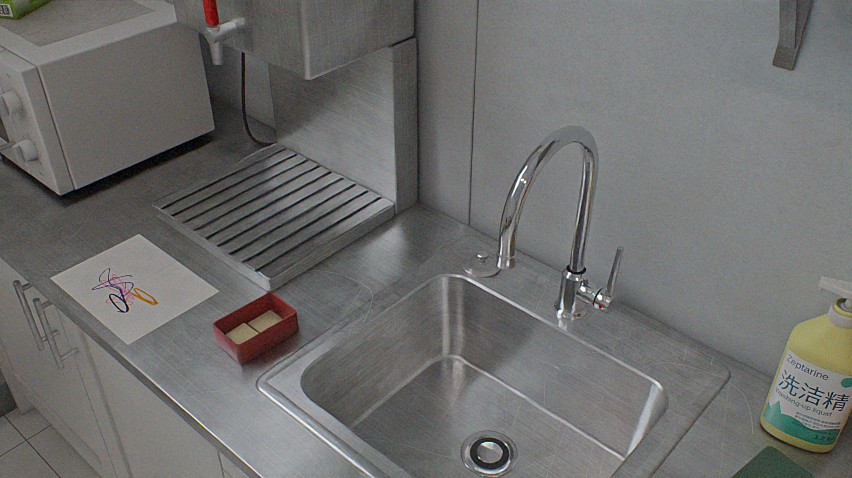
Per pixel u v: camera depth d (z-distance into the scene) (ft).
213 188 4.960
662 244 3.904
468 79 4.283
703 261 3.787
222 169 5.141
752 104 3.279
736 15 3.160
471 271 4.413
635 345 3.975
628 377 3.886
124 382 4.685
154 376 3.808
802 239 3.396
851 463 3.414
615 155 3.856
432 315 4.518
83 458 6.960
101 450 5.787
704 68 3.350
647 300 4.129
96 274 4.423
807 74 3.077
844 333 3.135
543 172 4.218
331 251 4.545
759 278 3.623
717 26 3.232
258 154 5.293
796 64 3.088
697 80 3.395
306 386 3.856
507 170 4.390
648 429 3.893
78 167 4.974
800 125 3.184
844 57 2.959
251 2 3.903
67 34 4.878
